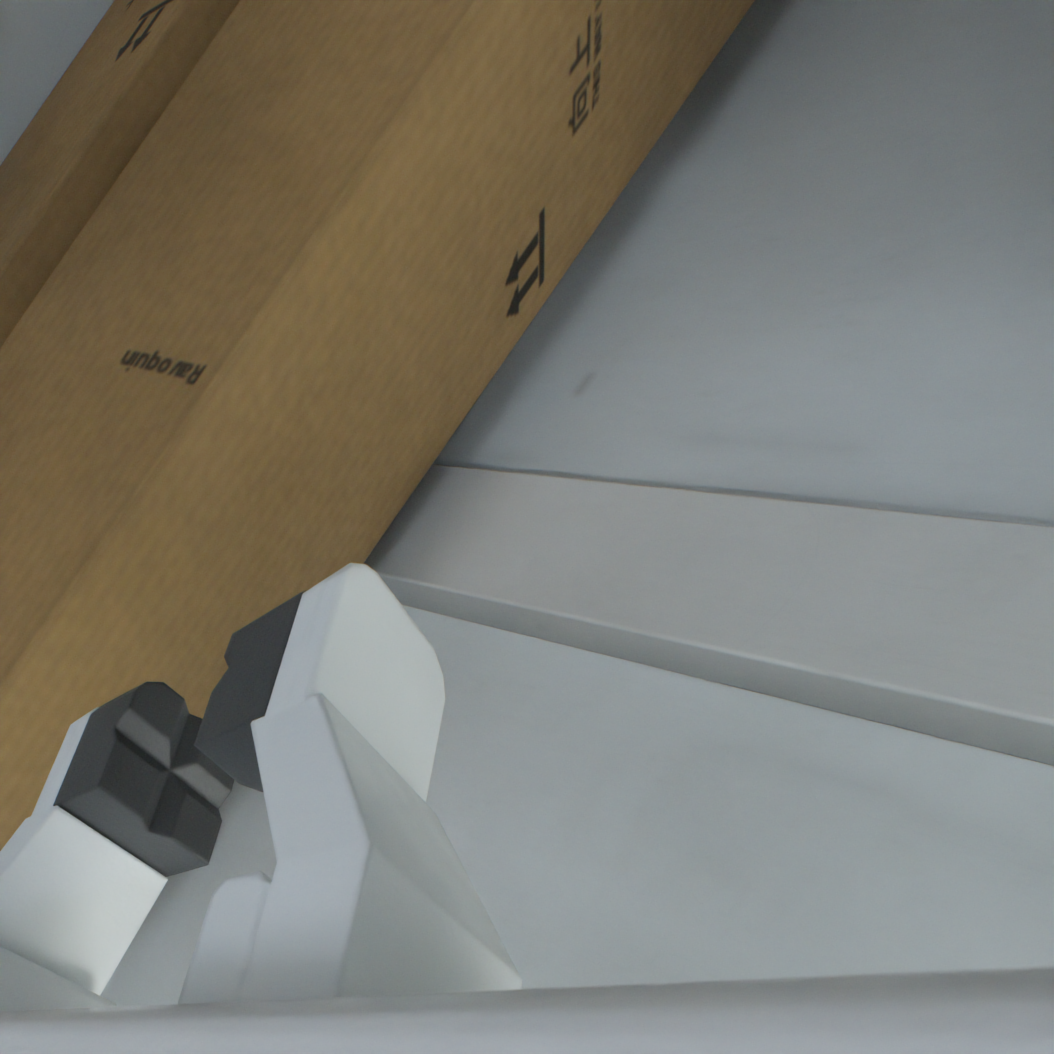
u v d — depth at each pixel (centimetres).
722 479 38.0
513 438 45.9
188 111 35.1
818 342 37.9
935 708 28.4
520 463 44.9
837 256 39.1
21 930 9.0
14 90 50.7
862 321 37.2
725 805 32.7
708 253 43.3
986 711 27.2
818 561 31.8
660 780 34.4
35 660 29.5
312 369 32.1
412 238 32.4
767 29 46.9
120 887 9.4
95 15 51.7
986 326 34.1
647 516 36.6
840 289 38.3
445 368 38.4
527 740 38.5
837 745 31.3
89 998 9.1
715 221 43.8
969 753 28.9
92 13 51.5
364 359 33.9
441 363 37.9
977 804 28.2
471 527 41.9
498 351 41.0
